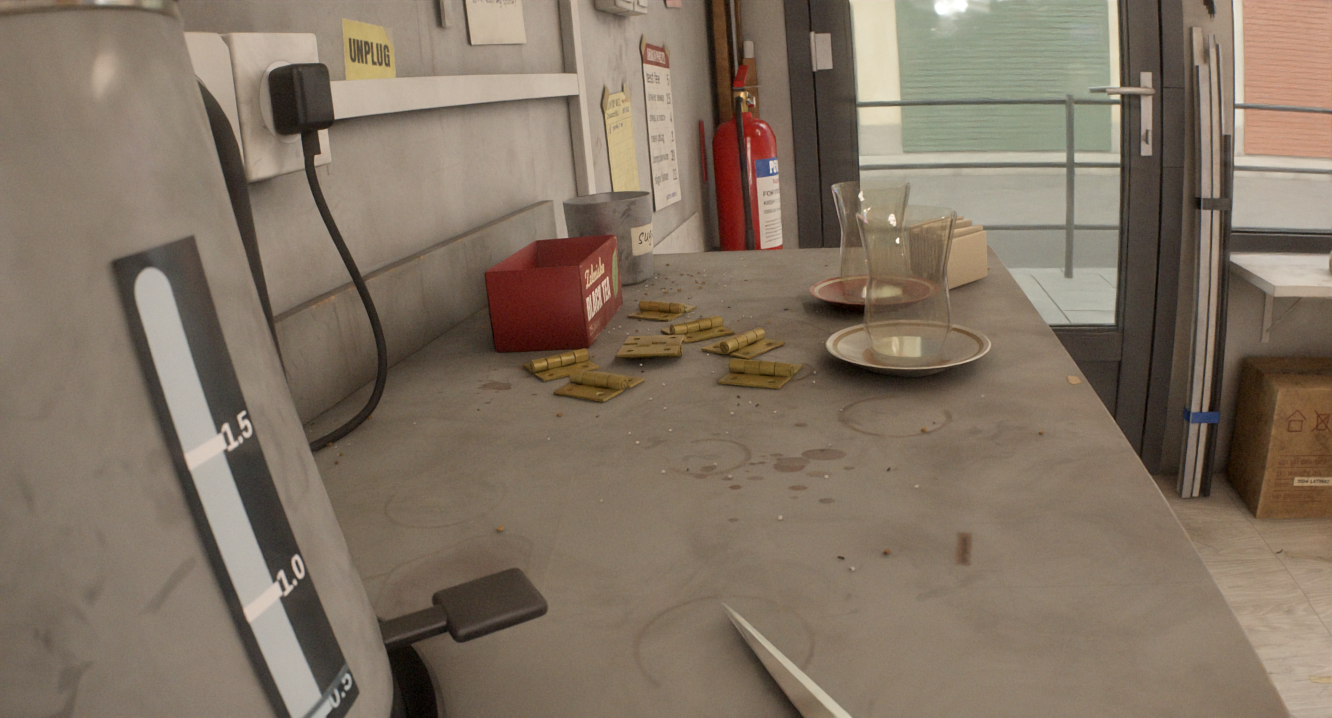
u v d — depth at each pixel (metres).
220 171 0.179
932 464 0.396
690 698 0.256
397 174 0.669
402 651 0.255
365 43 0.610
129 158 0.139
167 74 0.152
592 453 0.446
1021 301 0.657
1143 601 0.271
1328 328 1.944
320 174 0.566
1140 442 2.183
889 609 0.290
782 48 2.064
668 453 0.438
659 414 0.491
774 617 0.294
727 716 0.246
